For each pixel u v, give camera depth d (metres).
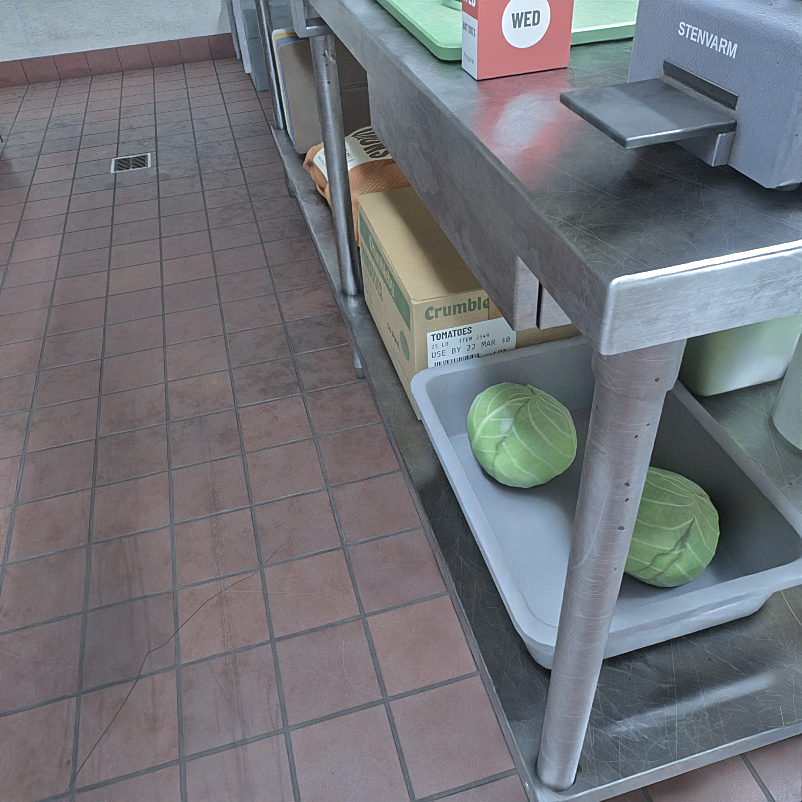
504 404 1.037
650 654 0.893
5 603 1.289
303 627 1.220
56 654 1.206
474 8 0.518
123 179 2.700
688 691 0.855
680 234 0.352
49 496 1.483
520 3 0.518
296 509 1.420
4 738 1.102
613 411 0.432
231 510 1.427
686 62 0.409
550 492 1.096
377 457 1.517
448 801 1.001
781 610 0.929
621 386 0.413
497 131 0.465
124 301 2.043
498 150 0.441
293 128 2.102
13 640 1.231
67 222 2.449
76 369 1.810
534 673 0.882
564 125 0.467
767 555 0.919
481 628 0.932
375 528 1.373
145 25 3.670
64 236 2.371
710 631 0.912
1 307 2.054
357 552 1.333
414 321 1.108
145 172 2.740
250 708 1.117
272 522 1.398
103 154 2.902
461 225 0.691
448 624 1.210
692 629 0.895
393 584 1.276
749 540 0.947
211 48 3.814
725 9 0.374
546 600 0.954
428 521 1.072
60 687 1.161
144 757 1.069
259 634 1.214
